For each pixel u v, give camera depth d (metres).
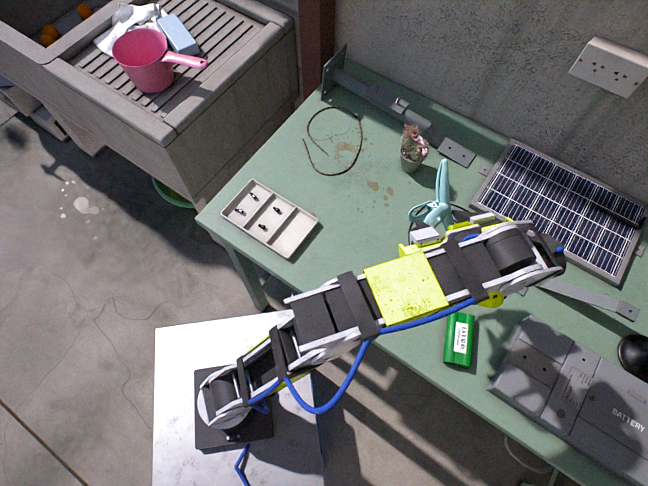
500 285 0.485
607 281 0.907
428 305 0.458
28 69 1.242
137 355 1.587
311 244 0.955
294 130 1.096
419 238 0.638
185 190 1.235
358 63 1.205
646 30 0.737
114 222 1.829
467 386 0.823
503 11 0.856
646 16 0.721
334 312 0.456
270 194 0.997
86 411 1.504
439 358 0.846
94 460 1.437
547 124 0.994
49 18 1.562
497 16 0.871
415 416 1.492
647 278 0.917
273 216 0.983
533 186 1.001
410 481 1.406
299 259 0.940
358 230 0.970
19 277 1.724
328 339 0.441
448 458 1.435
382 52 1.123
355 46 1.163
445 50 1.005
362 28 1.101
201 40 1.205
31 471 1.424
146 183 1.917
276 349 0.531
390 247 0.951
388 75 1.172
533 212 0.971
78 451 1.449
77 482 1.409
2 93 1.875
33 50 1.156
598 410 0.758
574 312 0.885
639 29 0.742
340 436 1.466
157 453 0.768
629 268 0.927
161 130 1.034
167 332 0.864
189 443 0.775
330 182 1.027
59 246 1.783
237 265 1.238
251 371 0.674
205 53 1.185
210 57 1.176
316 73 1.199
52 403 1.516
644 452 0.728
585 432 0.745
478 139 1.081
